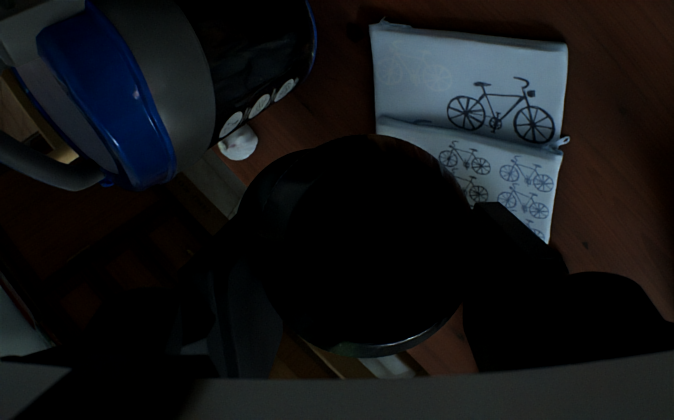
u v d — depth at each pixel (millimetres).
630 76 336
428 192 83
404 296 82
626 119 354
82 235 1656
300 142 563
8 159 277
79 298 1538
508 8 365
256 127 590
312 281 79
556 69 360
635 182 375
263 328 93
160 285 1728
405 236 82
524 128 402
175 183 2021
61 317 1472
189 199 2013
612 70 342
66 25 257
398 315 81
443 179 83
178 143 323
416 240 82
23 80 326
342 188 80
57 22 254
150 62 284
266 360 94
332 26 462
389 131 468
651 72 324
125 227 1768
